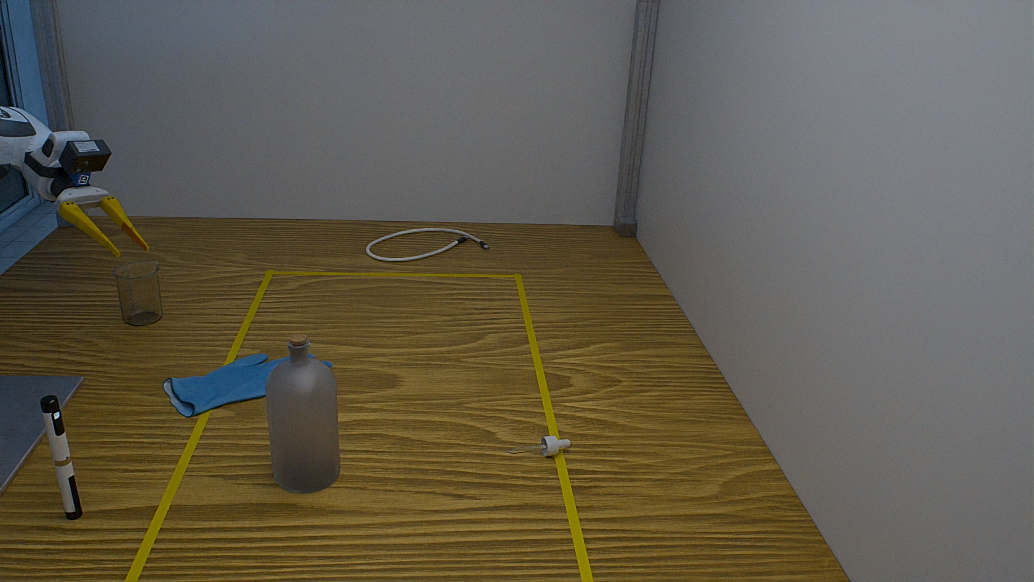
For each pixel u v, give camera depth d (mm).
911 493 803
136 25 1694
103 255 1648
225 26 1713
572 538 963
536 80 1822
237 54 1739
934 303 772
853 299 925
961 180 732
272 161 1842
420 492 1025
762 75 1188
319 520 966
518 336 1427
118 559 884
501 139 1871
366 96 1802
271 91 1778
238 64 1747
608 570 917
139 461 1045
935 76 771
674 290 1612
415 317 1472
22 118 1337
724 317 1336
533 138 1877
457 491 1031
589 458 1111
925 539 777
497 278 1652
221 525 946
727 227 1327
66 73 1717
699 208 1467
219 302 1482
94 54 1709
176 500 981
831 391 973
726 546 963
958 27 734
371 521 970
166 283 1543
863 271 903
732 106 1308
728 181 1324
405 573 895
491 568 910
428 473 1061
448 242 1820
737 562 939
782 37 1118
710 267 1406
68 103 1732
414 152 1864
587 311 1535
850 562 918
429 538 949
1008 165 669
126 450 1064
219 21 1707
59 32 1676
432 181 1897
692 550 954
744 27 1257
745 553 954
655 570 921
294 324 1420
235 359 1298
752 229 1223
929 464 775
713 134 1396
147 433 1102
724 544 966
